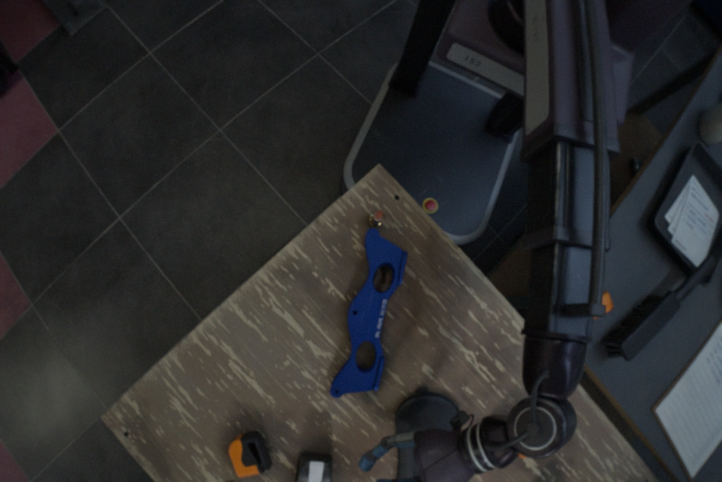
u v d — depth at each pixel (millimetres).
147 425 624
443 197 1284
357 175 1279
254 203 1502
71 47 1571
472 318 687
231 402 641
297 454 633
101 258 1433
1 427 1291
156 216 1472
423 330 679
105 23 1598
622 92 634
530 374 423
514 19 588
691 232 724
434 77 1354
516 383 672
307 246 691
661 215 730
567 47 459
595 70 425
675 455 652
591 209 432
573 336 403
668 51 1774
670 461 650
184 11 1625
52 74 1545
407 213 710
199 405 637
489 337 683
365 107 1591
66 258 1424
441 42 671
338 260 690
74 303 1398
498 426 432
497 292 697
